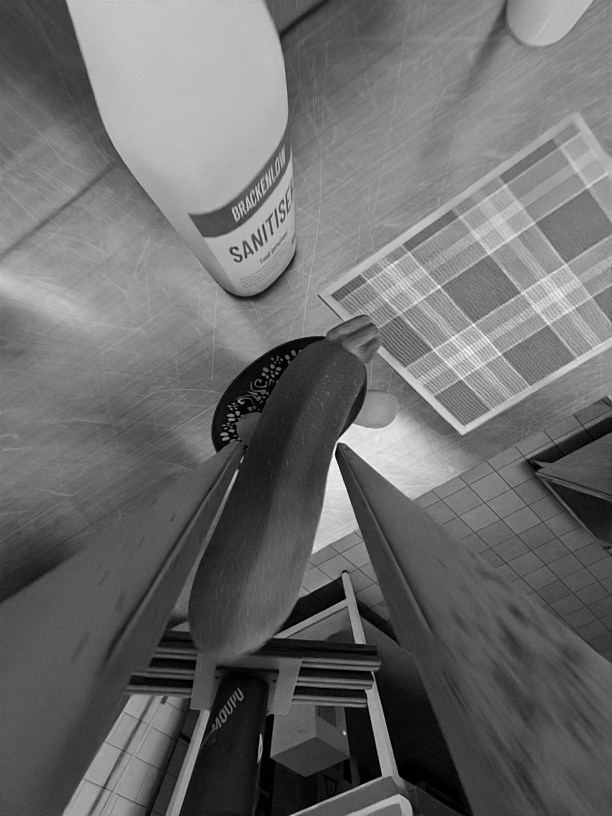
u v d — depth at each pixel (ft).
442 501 4.103
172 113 0.241
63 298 0.622
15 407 0.681
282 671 0.815
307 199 0.588
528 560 4.422
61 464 0.722
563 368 0.687
